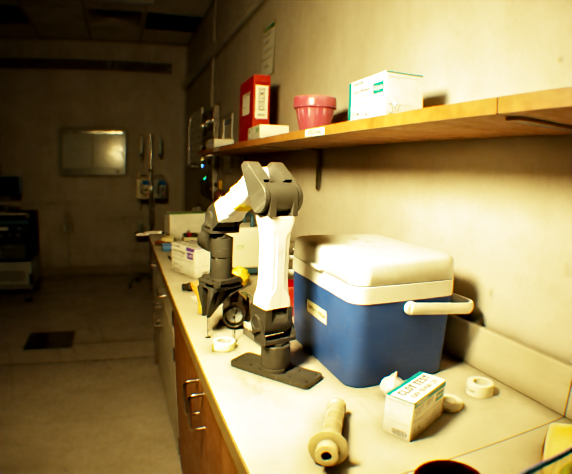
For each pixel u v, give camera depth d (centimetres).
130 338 337.0
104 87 508.1
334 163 167.9
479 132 82.6
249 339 113.5
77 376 266.2
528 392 81.8
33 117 483.9
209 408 99.3
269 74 238.4
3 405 220.9
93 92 504.4
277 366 91.5
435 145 112.6
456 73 103.5
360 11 145.2
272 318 91.8
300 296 109.8
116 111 517.1
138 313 397.8
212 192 366.8
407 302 87.8
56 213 508.2
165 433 212.7
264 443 68.2
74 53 489.7
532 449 64.3
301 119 141.7
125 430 212.1
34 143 488.5
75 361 287.4
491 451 64.8
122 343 326.1
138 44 514.4
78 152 500.8
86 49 493.9
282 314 93.4
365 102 105.7
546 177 80.6
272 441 68.8
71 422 213.7
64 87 491.7
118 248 539.8
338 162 164.8
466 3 97.9
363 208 148.5
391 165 132.2
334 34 164.3
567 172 76.0
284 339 92.8
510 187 89.5
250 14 267.3
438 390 73.7
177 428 176.4
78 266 525.1
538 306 82.7
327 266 94.7
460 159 104.0
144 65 520.6
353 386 88.0
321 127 110.6
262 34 249.4
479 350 95.6
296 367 95.0
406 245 103.1
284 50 215.8
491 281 95.2
